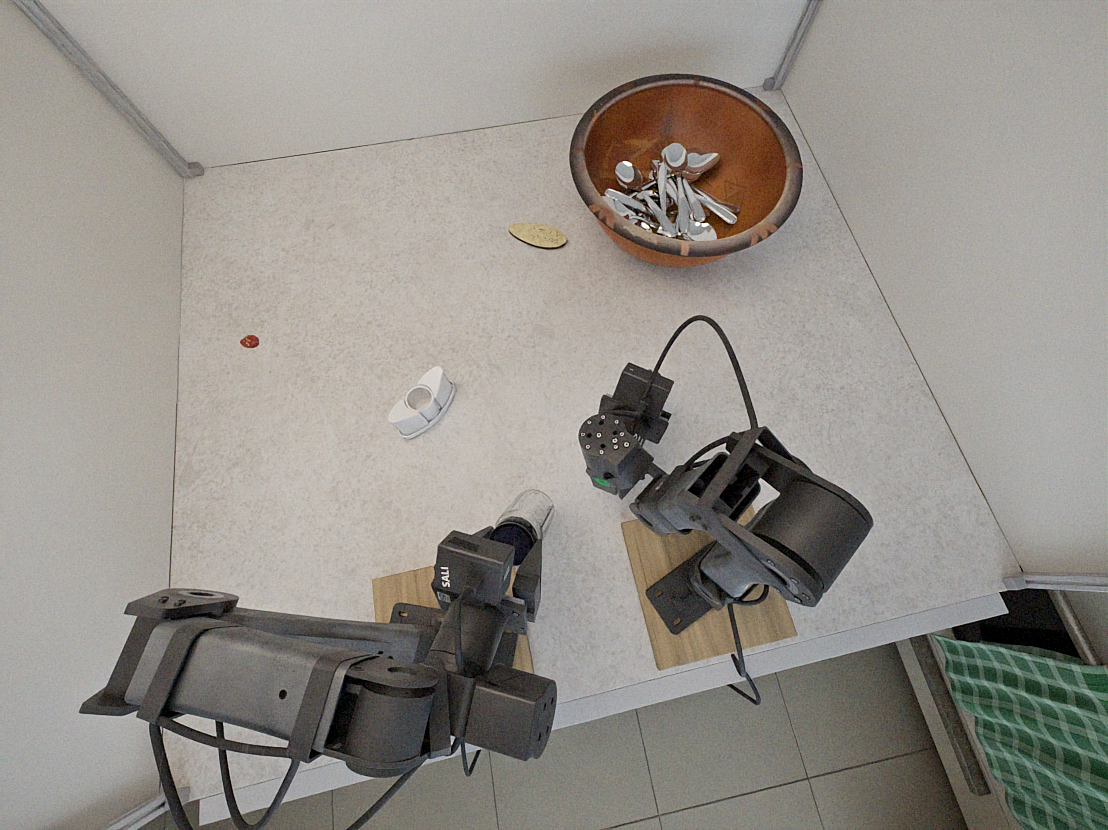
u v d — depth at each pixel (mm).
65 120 695
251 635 376
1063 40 558
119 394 686
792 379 828
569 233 919
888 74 786
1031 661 918
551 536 736
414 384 813
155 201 847
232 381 809
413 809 1291
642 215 889
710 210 912
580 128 788
